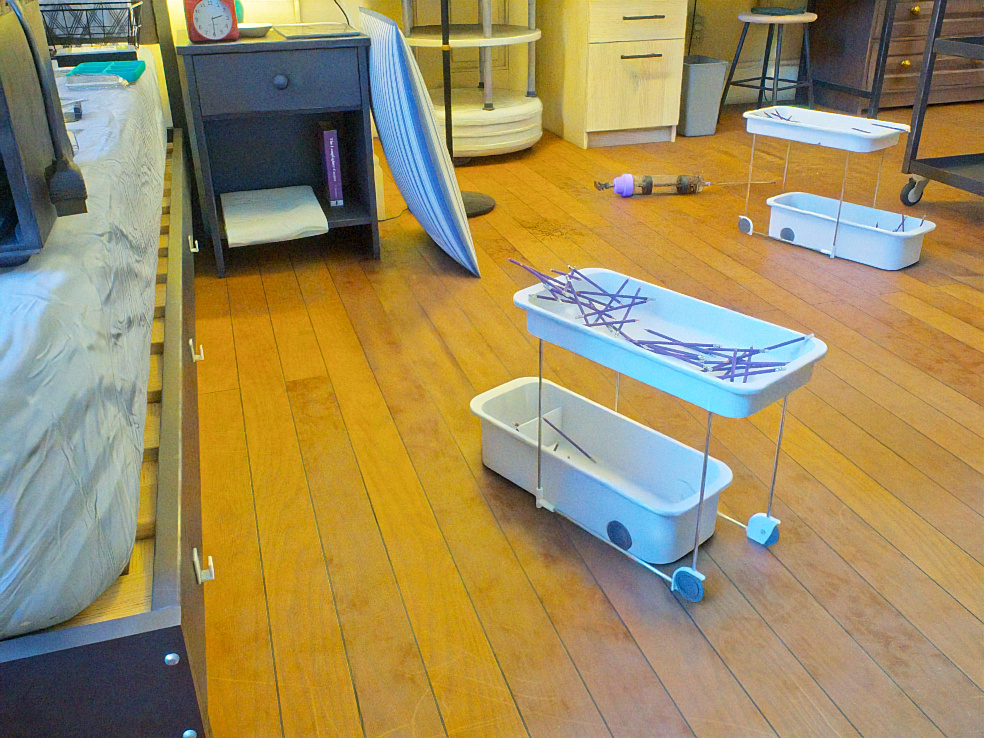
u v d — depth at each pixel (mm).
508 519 1314
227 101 2076
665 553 1203
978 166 2729
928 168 2610
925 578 1183
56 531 644
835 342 1853
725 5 4126
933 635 1089
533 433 1446
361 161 2311
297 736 965
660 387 1074
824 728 965
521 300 1221
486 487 1390
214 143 2443
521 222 2639
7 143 654
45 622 667
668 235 2509
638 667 1048
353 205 2402
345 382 1720
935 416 1570
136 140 1300
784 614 1125
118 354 794
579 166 3246
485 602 1153
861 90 3871
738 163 3253
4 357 589
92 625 653
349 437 1533
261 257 2388
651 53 3392
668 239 2477
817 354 1055
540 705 999
